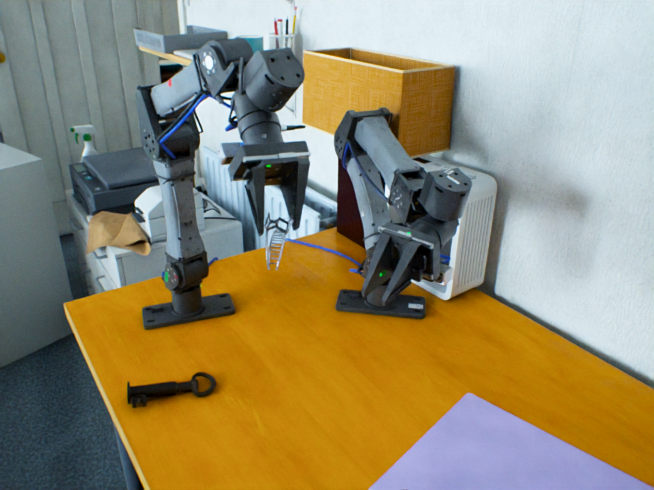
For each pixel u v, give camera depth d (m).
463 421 0.888
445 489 0.771
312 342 1.081
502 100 1.127
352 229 1.468
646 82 0.884
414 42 1.294
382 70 1.162
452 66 1.181
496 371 1.001
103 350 1.057
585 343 1.097
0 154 2.104
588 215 1.027
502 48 1.097
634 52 0.888
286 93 0.738
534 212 1.127
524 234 1.161
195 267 1.091
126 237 1.722
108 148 3.188
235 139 2.260
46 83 2.871
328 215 1.643
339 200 1.487
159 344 1.074
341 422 0.889
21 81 2.809
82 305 1.199
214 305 1.181
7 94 2.783
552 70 1.018
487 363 1.022
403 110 1.148
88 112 3.054
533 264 1.159
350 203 1.447
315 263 1.373
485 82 1.152
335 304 1.204
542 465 0.807
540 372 0.998
